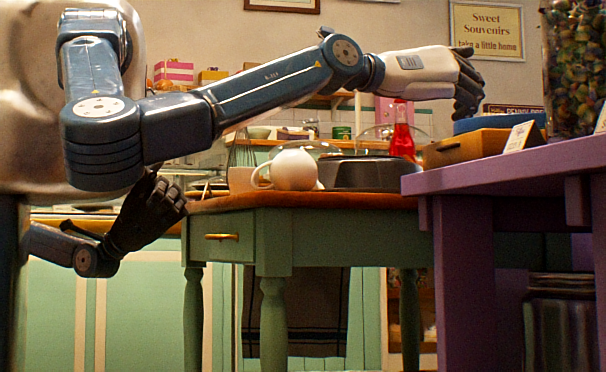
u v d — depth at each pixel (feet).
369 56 5.104
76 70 4.830
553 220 5.351
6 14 6.052
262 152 11.648
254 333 7.647
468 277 5.133
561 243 5.884
